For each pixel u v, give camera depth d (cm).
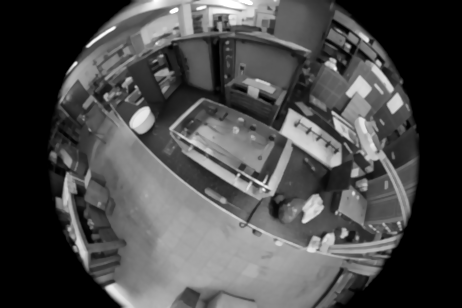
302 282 64.1
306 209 32.6
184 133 32.3
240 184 36.8
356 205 28.2
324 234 29.1
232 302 47.5
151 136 45.1
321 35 81.2
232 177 37.7
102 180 99.5
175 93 58.3
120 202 100.4
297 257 84.3
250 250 92.1
